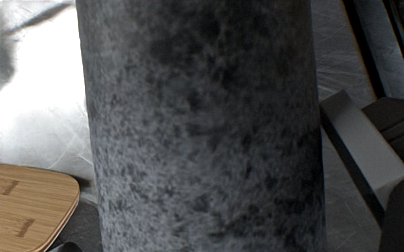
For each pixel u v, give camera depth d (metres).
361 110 0.083
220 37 0.073
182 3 0.073
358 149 0.075
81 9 0.086
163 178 0.083
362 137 0.077
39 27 0.408
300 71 0.079
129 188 0.088
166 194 0.084
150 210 0.086
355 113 0.084
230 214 0.082
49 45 0.407
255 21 0.073
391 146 0.077
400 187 0.061
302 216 0.085
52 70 0.410
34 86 0.419
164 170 0.082
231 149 0.078
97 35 0.083
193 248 0.085
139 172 0.085
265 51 0.075
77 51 0.399
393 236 0.056
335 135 0.082
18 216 0.373
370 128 0.077
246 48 0.074
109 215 0.096
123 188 0.089
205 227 0.083
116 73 0.082
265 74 0.076
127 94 0.082
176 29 0.074
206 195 0.081
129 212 0.090
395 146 0.076
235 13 0.073
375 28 0.919
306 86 0.081
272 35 0.075
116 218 0.094
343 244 0.342
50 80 0.412
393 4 0.598
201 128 0.078
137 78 0.080
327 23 0.325
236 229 0.083
